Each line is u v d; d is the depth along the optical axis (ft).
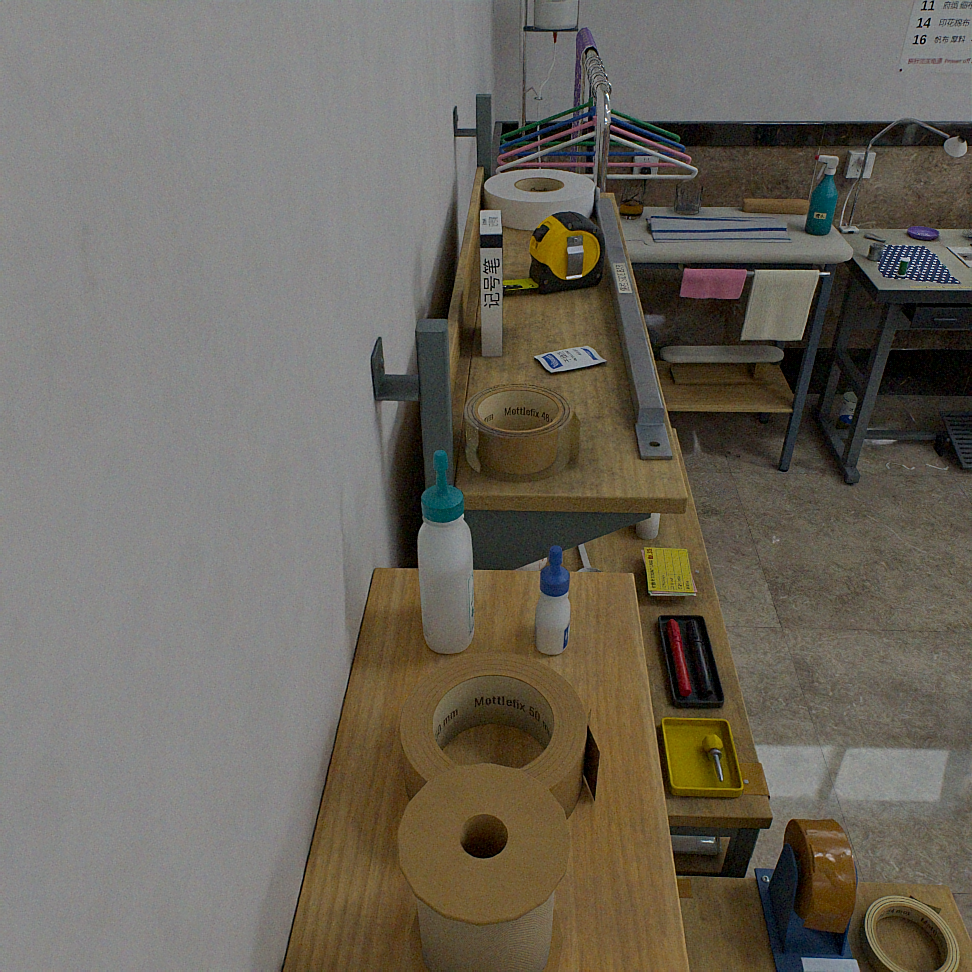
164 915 1.017
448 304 4.558
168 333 1.000
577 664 2.099
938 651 8.030
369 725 1.956
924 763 7.032
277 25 1.408
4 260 0.684
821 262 8.787
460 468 2.675
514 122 10.058
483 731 1.939
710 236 9.096
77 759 0.811
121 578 0.894
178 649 1.045
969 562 9.048
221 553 1.189
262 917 1.410
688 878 3.506
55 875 0.776
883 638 8.172
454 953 1.373
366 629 2.203
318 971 1.519
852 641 8.145
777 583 8.814
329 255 1.805
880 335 9.259
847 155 10.115
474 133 4.702
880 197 10.387
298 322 1.569
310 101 1.627
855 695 7.615
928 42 9.461
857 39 9.478
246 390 1.283
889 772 6.965
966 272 9.010
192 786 1.098
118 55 0.868
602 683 2.049
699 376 10.516
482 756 1.884
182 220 1.035
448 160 4.419
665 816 1.761
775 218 9.565
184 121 1.036
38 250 0.732
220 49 1.152
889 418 11.416
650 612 4.387
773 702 7.561
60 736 0.780
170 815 1.030
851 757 7.086
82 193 0.802
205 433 1.122
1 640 0.689
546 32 9.573
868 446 10.872
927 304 9.275
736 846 3.562
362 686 2.049
